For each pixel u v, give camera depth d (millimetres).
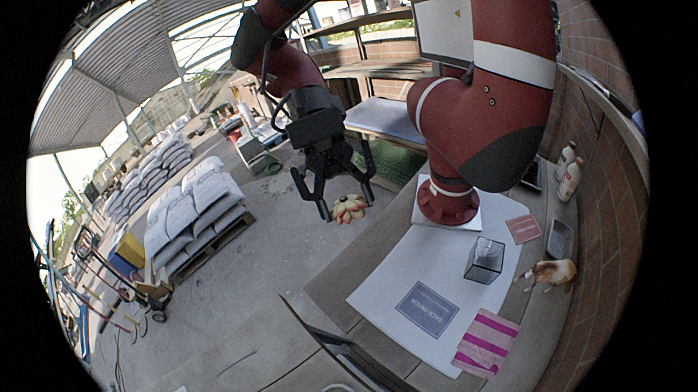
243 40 212
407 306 372
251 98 4744
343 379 242
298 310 1136
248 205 2117
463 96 207
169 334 976
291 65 293
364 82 1896
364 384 235
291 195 2058
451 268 406
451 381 207
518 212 437
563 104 558
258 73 276
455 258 422
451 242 458
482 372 190
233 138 3571
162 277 1421
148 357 697
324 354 289
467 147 202
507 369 162
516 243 374
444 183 449
